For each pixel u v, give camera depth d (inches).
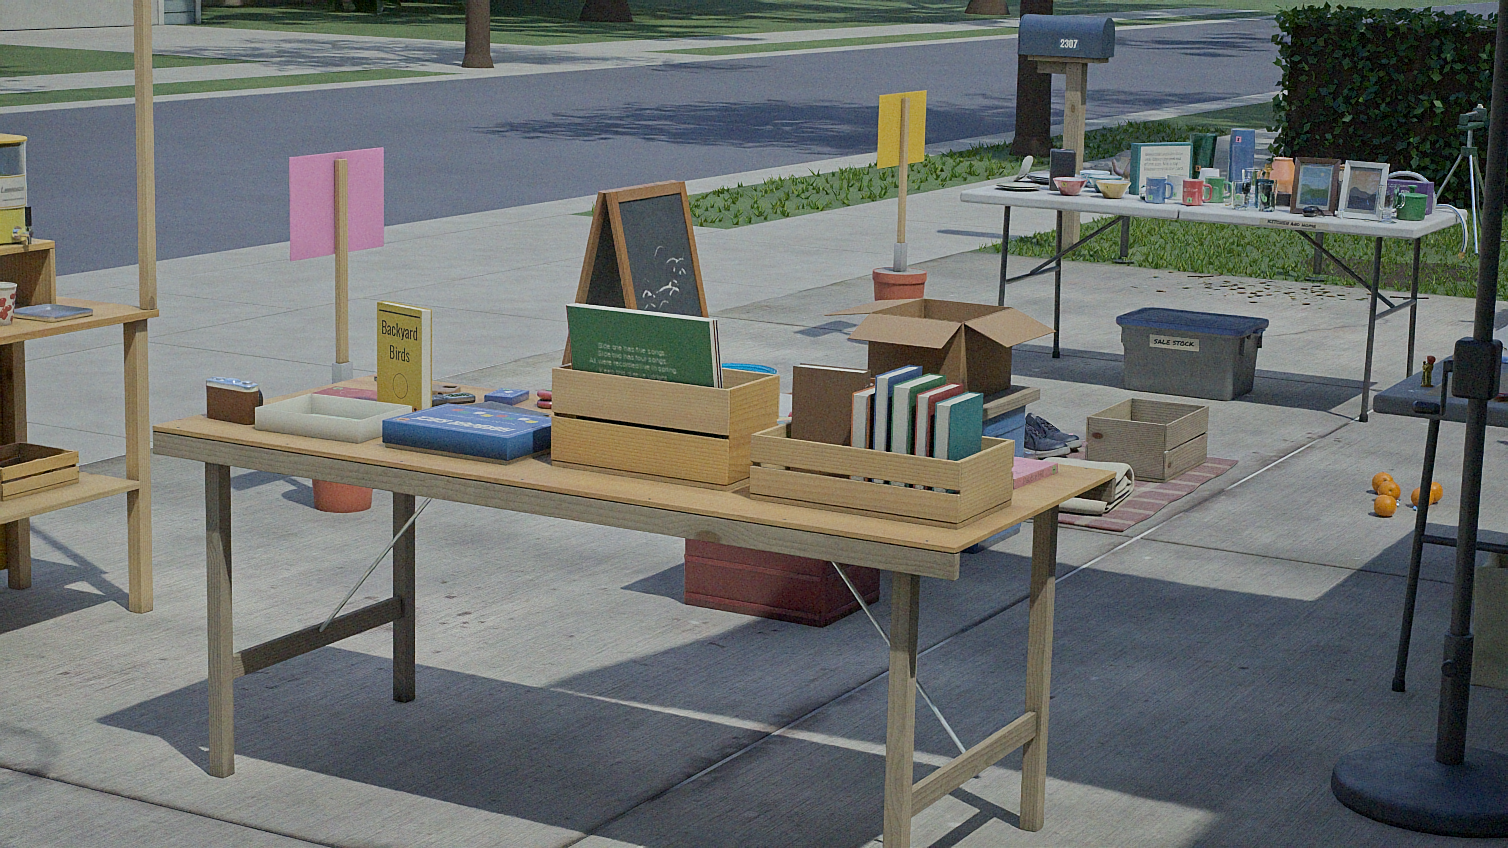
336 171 301.28
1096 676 248.10
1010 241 576.35
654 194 359.20
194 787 210.81
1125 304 487.95
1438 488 324.97
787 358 419.72
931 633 261.46
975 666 250.37
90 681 238.41
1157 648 258.16
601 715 232.26
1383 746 222.21
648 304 355.21
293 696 235.49
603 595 272.68
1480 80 664.73
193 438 206.73
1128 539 303.25
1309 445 361.08
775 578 264.10
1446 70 664.68
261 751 220.11
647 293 355.30
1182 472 337.77
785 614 264.06
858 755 223.06
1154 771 220.86
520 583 276.63
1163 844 203.48
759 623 263.51
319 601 267.52
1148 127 899.82
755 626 262.37
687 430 192.11
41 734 223.07
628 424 194.59
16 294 257.78
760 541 182.60
